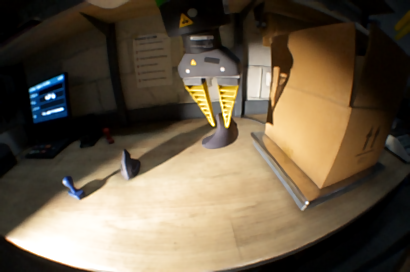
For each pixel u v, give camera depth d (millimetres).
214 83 826
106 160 497
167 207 329
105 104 763
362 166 292
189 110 861
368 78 161
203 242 252
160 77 759
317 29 205
